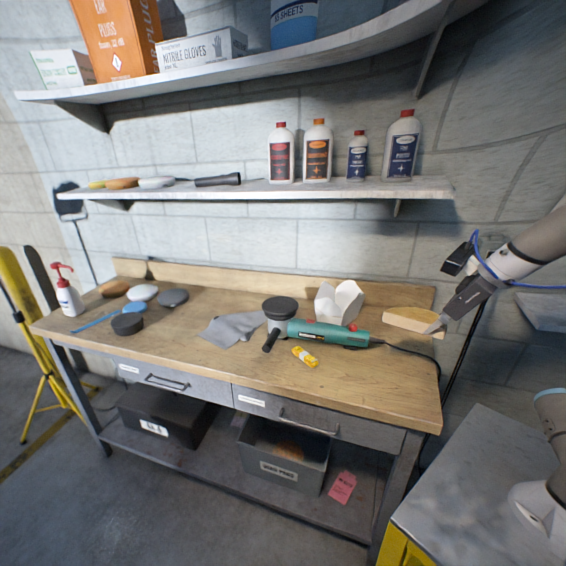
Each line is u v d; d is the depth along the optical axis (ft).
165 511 4.873
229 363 3.205
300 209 3.775
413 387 2.727
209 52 2.788
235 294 4.548
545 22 2.573
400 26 2.200
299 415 3.028
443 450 2.455
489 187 2.965
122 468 5.576
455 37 2.662
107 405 6.932
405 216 3.365
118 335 3.836
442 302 3.663
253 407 3.254
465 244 2.097
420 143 2.993
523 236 1.731
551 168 2.813
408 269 3.631
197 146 3.892
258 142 3.583
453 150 2.928
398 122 2.665
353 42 2.254
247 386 3.059
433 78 2.767
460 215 3.157
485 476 2.274
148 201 4.605
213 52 2.776
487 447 2.454
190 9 3.225
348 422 2.812
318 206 3.675
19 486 5.445
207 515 4.772
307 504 4.159
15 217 6.038
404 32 2.370
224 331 3.676
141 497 5.095
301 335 3.340
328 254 3.917
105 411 6.784
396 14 2.144
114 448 5.953
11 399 7.347
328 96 3.095
